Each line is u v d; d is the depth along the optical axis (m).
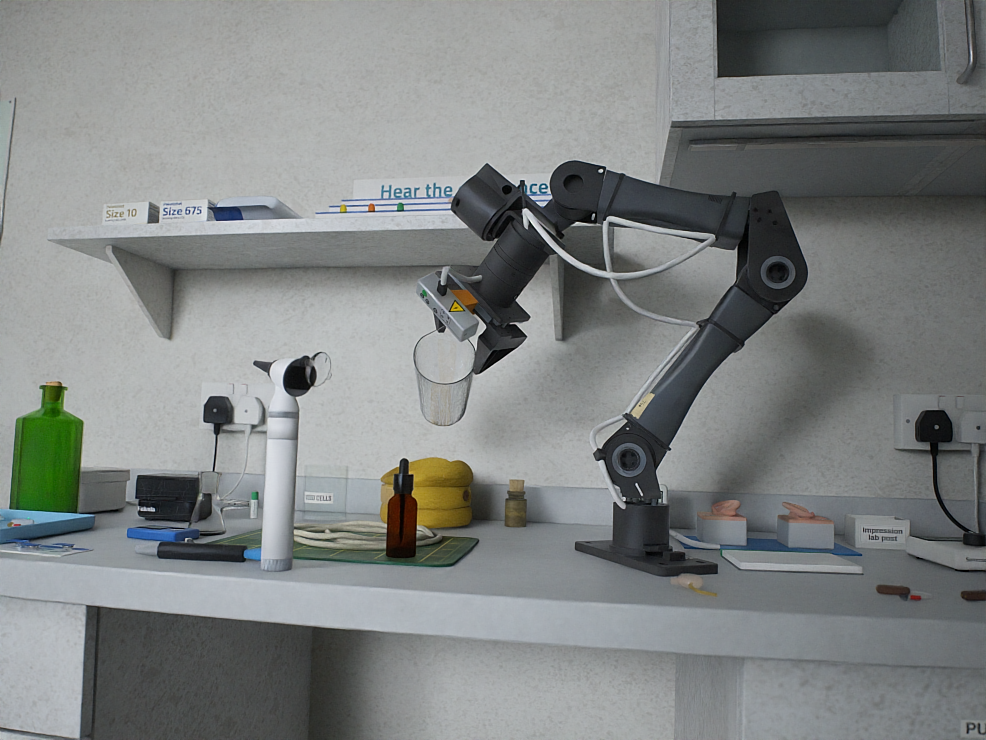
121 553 0.747
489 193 0.853
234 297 1.330
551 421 1.213
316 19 1.356
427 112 1.301
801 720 0.580
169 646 0.830
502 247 0.852
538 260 0.853
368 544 0.815
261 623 1.058
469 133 1.284
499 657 1.191
